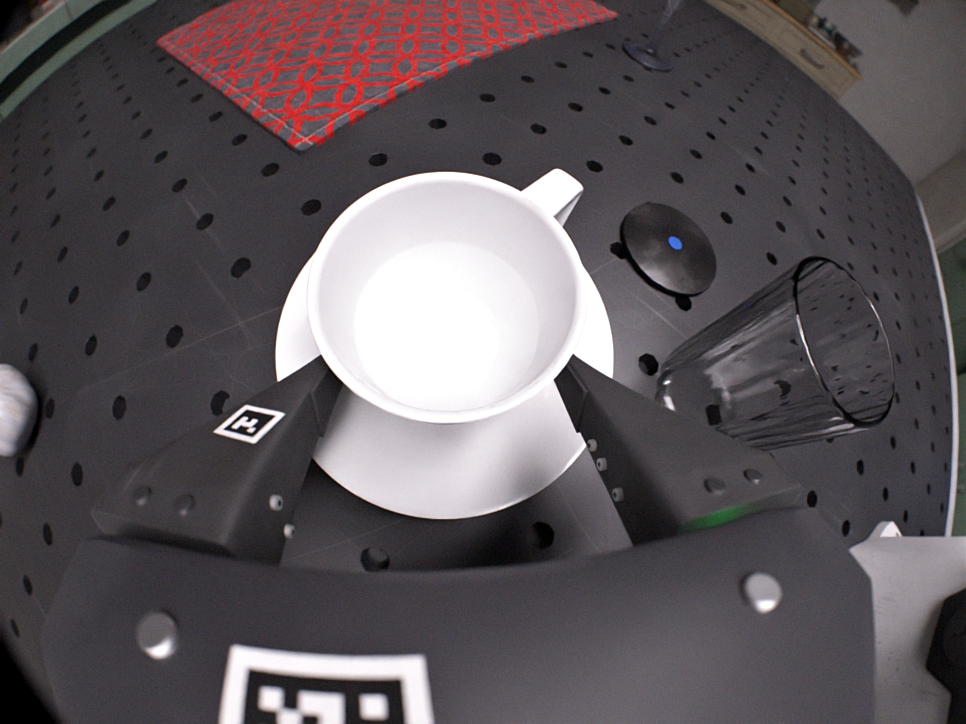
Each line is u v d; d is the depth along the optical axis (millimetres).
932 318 367
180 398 118
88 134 131
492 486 137
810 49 1145
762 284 250
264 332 143
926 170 1360
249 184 166
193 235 145
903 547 160
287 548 114
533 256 145
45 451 70
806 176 357
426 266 155
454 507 128
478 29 280
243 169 168
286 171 176
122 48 163
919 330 334
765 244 271
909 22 890
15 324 73
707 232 252
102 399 98
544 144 239
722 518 63
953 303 959
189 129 164
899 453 240
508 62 272
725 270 242
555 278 137
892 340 296
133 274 124
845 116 596
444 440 143
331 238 104
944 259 1088
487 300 165
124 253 124
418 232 143
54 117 111
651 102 306
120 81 152
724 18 602
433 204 134
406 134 210
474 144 221
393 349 145
